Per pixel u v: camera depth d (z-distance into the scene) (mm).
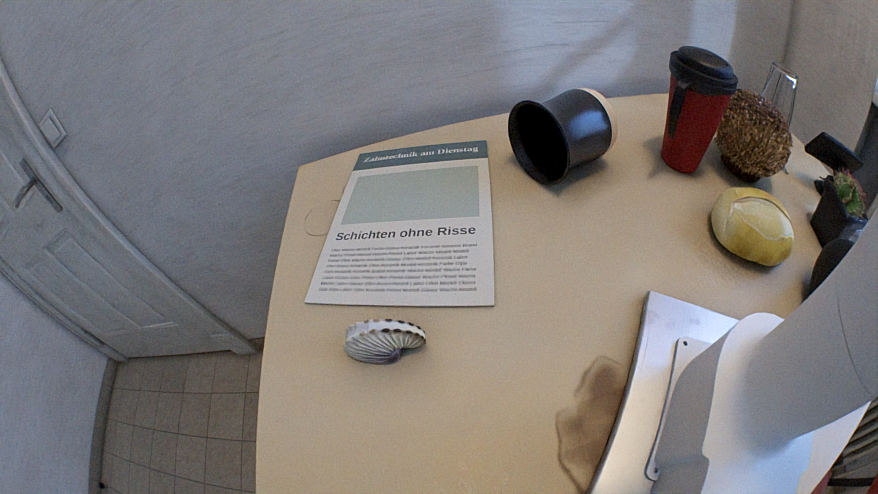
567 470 189
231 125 506
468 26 435
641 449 171
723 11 347
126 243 649
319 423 259
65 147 413
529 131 397
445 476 210
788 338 83
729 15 349
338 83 487
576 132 322
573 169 396
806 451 57
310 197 480
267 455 242
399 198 424
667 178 348
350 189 462
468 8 411
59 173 428
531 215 362
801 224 229
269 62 436
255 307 963
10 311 606
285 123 526
